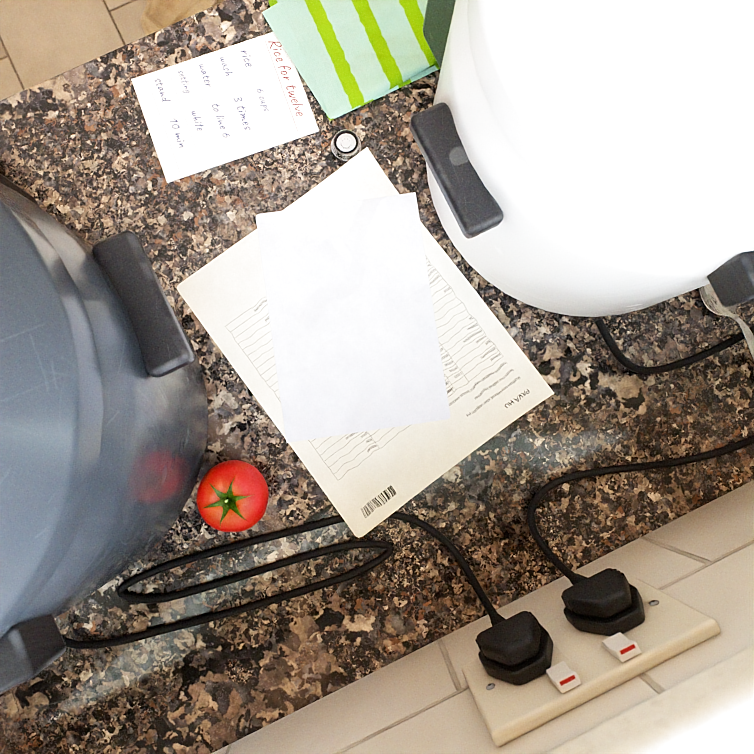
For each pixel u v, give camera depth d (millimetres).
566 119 260
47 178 482
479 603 458
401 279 476
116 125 486
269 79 490
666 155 250
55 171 483
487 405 470
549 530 463
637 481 466
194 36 493
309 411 467
